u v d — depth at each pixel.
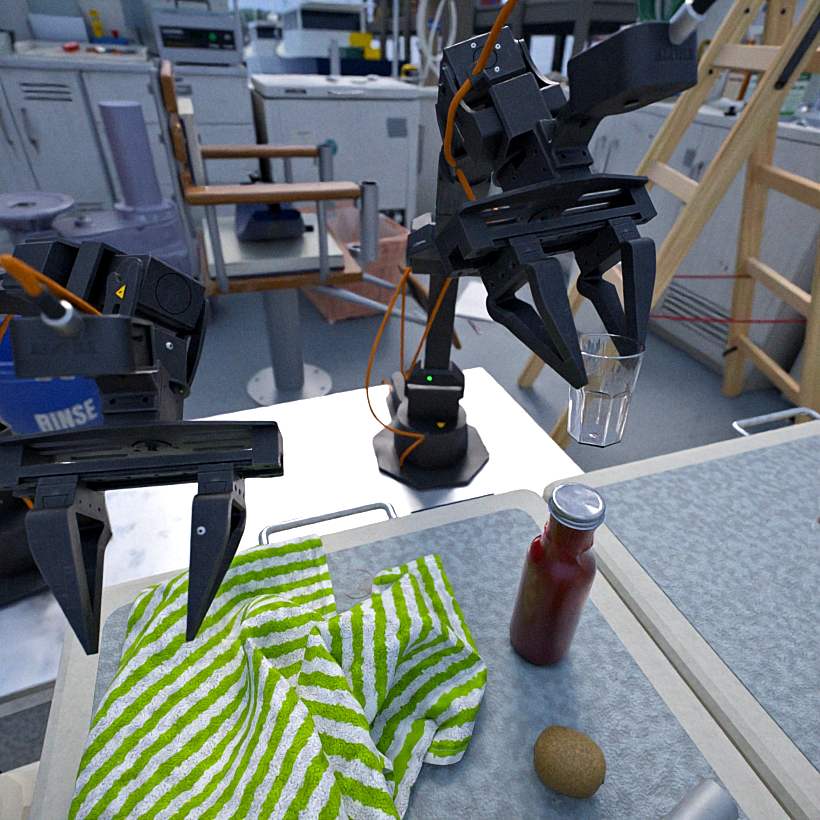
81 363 0.229
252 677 0.411
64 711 0.439
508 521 0.623
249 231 1.475
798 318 1.931
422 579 0.536
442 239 0.317
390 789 0.383
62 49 2.414
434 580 0.531
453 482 0.908
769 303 1.899
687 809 0.344
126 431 0.298
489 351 2.252
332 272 1.550
